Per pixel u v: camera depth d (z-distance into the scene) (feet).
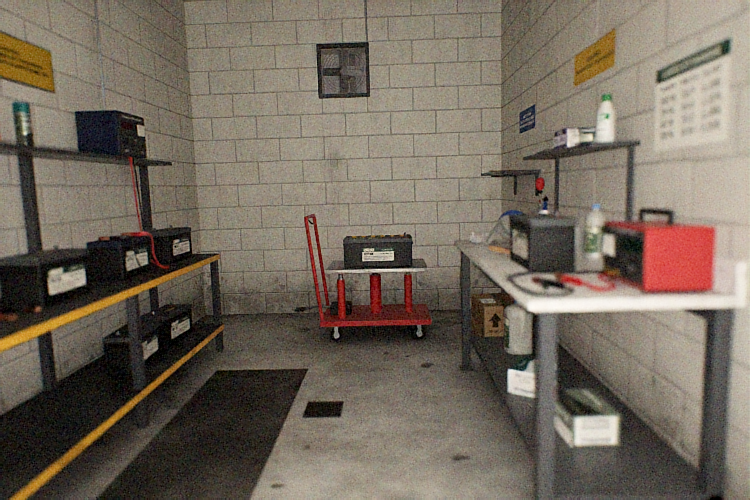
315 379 10.187
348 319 12.609
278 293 15.643
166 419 8.582
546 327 4.904
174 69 13.935
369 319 12.549
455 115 14.863
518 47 12.749
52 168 8.774
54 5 8.940
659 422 6.411
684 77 5.659
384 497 6.246
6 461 6.099
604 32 7.726
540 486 5.098
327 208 15.289
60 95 9.034
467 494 6.257
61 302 6.973
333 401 9.112
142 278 8.763
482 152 14.969
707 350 4.995
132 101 11.601
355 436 7.802
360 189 15.192
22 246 8.008
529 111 11.871
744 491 4.880
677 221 5.898
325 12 14.621
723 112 5.018
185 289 14.288
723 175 5.061
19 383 7.865
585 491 5.172
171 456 7.338
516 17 12.880
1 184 7.615
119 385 8.425
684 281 4.896
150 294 12.026
